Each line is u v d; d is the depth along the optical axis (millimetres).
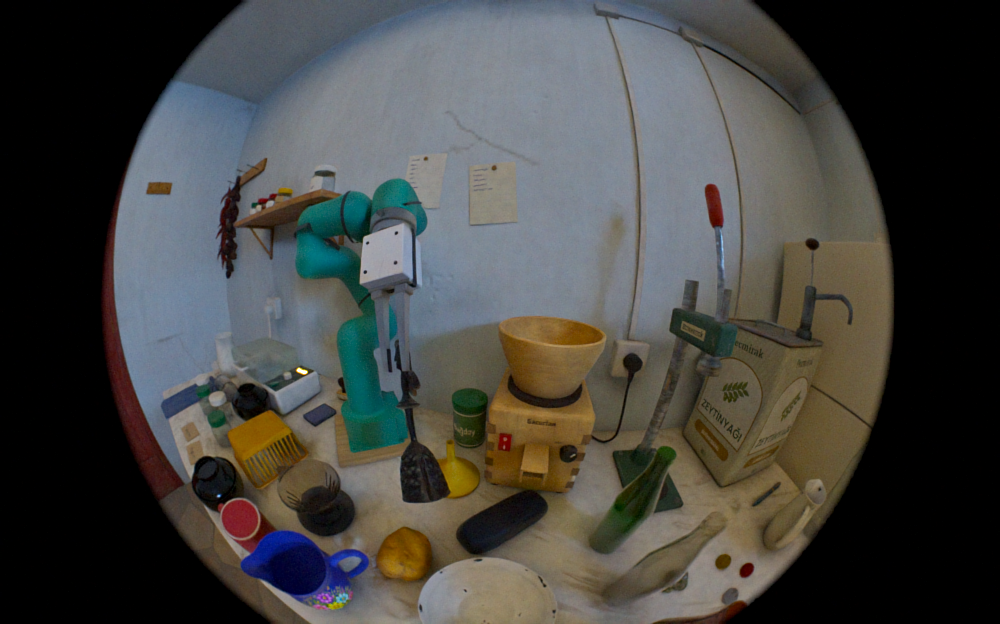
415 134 509
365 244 307
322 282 628
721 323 231
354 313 618
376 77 492
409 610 91
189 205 425
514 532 238
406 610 90
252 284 734
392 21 429
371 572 138
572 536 240
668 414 507
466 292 548
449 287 554
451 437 500
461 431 460
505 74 442
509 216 503
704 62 279
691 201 420
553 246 500
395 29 440
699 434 381
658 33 297
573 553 206
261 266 697
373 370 420
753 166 342
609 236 475
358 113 523
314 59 508
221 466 123
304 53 428
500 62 435
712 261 432
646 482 317
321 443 378
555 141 460
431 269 555
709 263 434
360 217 358
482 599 127
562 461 321
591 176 460
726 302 231
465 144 495
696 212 422
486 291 540
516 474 342
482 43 426
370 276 288
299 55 423
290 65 458
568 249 495
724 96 308
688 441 415
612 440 487
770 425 198
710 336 244
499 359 560
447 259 544
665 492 277
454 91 471
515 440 330
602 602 102
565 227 489
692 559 114
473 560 171
